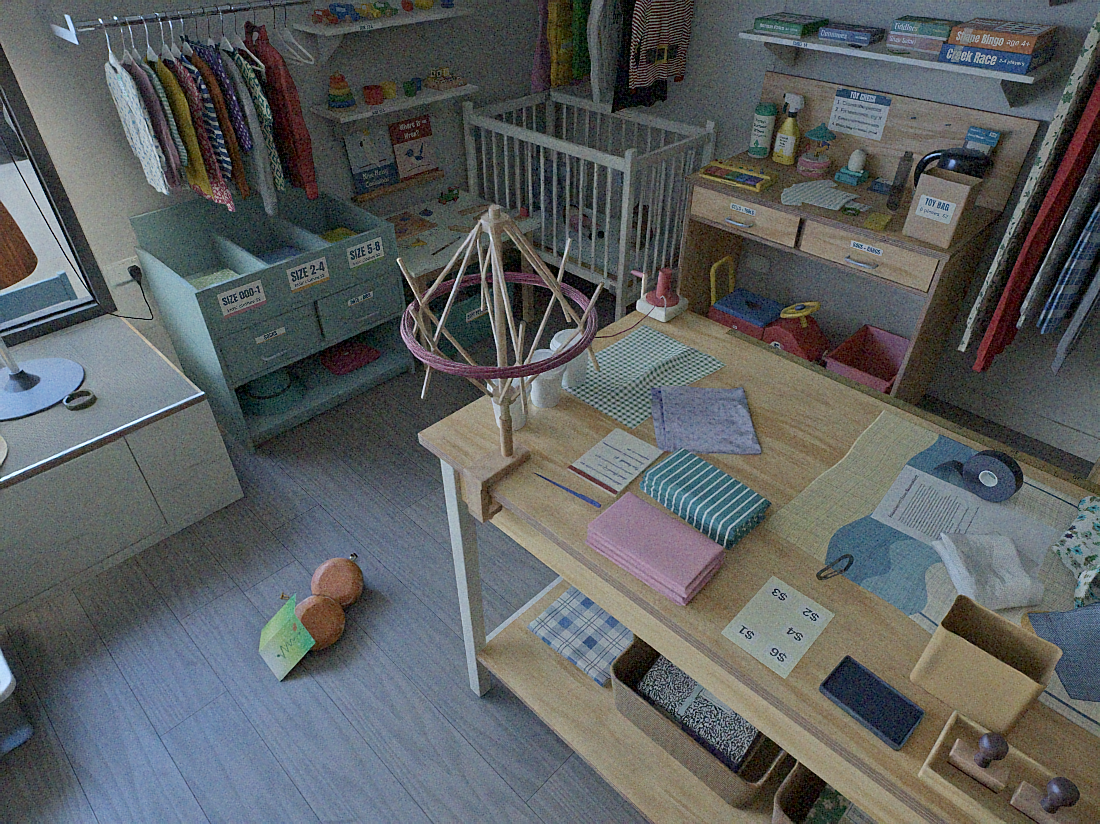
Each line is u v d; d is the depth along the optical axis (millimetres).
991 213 2409
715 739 1458
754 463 1247
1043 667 842
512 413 1285
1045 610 1001
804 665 932
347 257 2540
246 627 2023
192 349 2533
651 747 1541
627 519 1080
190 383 2216
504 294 958
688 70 3047
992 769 795
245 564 2206
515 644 1744
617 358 1511
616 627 1779
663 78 2906
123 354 2335
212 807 1636
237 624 2031
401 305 2825
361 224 2760
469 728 1788
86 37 2131
